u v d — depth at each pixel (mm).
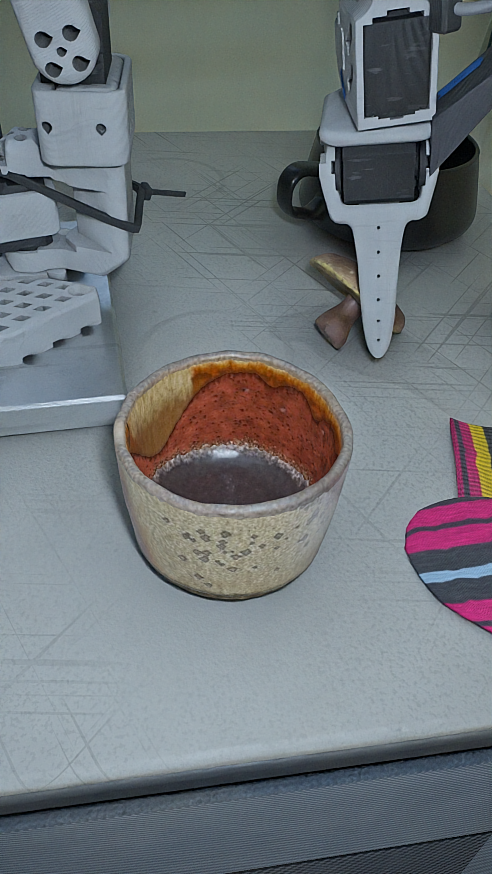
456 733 224
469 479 293
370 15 248
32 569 256
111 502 280
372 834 273
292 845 267
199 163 518
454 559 265
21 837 222
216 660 233
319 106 709
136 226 312
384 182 295
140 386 244
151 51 627
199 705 222
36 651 233
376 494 290
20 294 327
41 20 243
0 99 638
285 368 256
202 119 691
